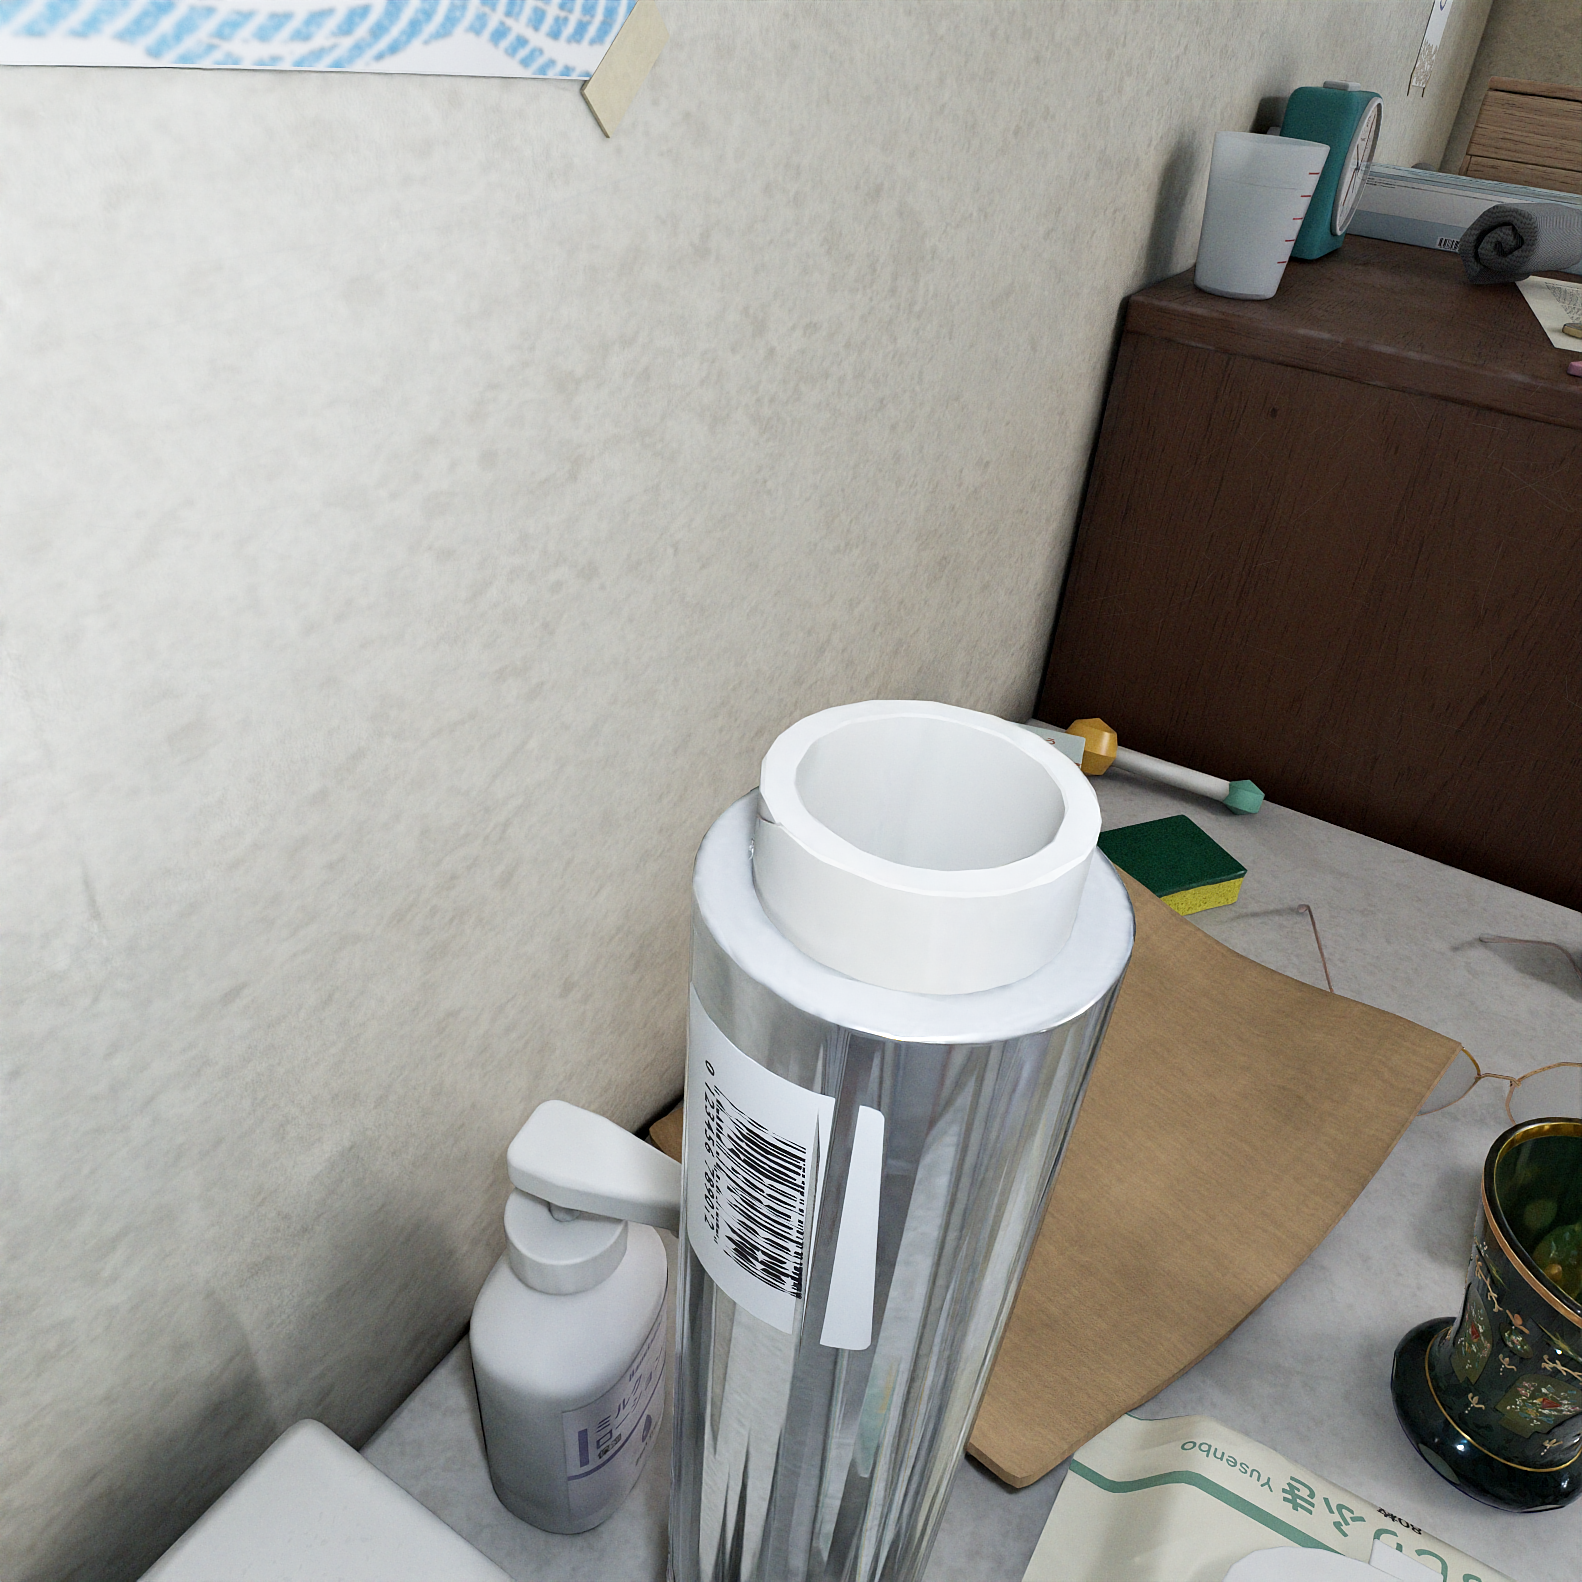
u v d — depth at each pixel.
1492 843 0.713
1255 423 0.677
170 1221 0.281
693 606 0.392
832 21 0.341
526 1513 0.362
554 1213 0.316
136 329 0.199
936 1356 0.192
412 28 0.222
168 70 0.188
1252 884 0.679
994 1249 0.179
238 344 0.217
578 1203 0.297
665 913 0.454
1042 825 0.173
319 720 0.268
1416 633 0.682
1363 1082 0.506
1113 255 0.643
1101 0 0.506
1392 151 1.471
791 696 0.483
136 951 0.246
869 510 0.485
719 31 0.301
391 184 0.233
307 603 0.253
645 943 0.448
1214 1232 0.472
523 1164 0.297
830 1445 0.205
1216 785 0.733
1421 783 0.720
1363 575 0.683
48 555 0.200
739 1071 0.165
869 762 0.183
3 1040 0.225
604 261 0.295
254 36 0.197
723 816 0.183
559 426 0.303
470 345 0.267
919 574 0.559
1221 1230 0.473
